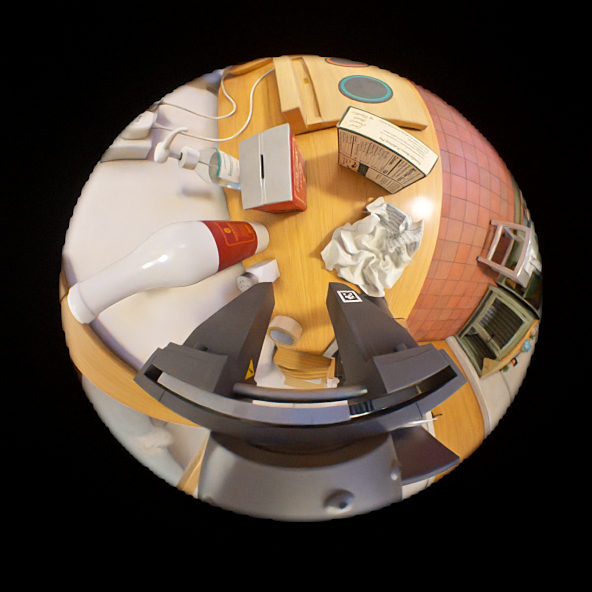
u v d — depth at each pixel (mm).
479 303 557
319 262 222
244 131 101
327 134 92
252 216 205
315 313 297
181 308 150
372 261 170
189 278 91
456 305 721
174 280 78
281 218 195
